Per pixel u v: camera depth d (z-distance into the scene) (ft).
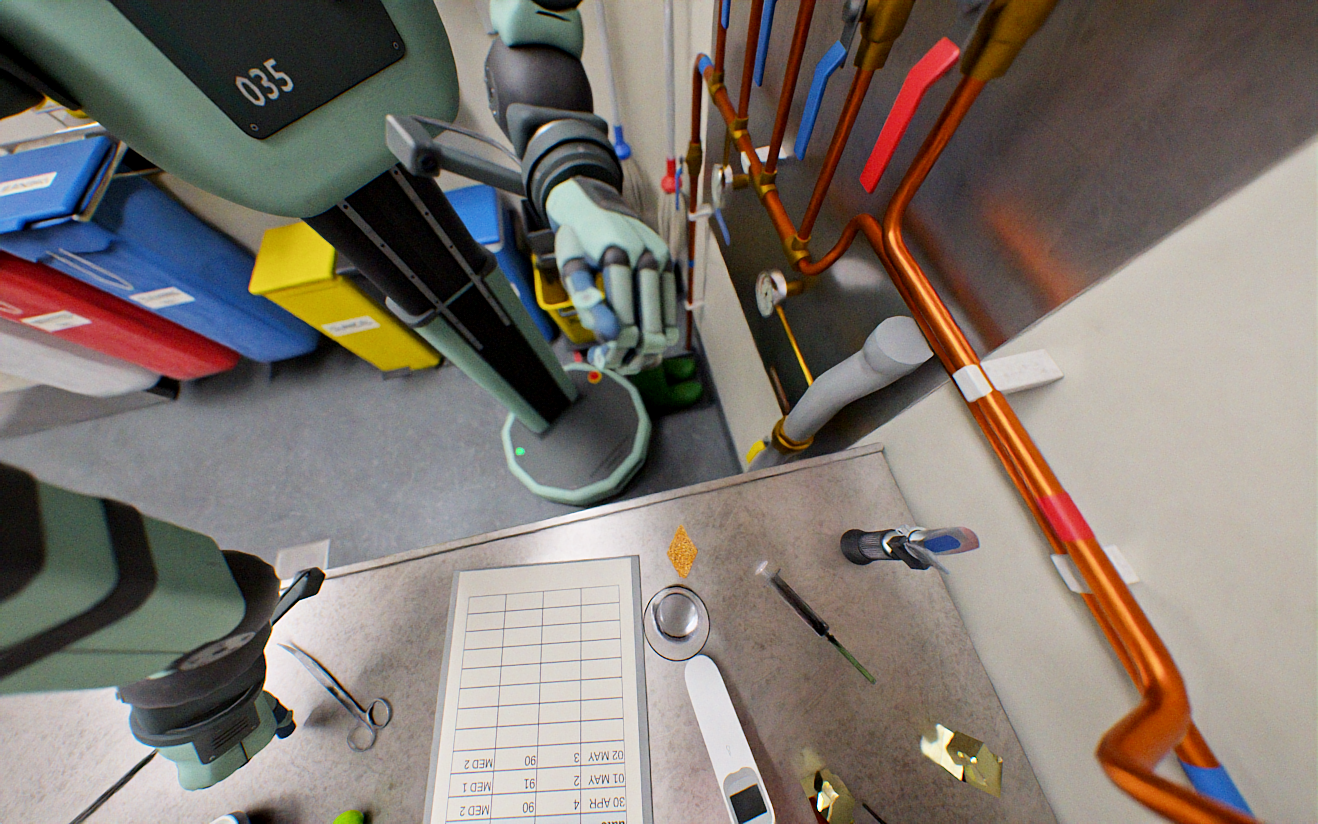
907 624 1.218
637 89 3.483
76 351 3.857
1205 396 0.600
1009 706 1.146
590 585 1.314
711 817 1.074
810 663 1.196
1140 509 0.716
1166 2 0.542
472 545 1.392
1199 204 0.554
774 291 1.719
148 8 0.662
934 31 0.888
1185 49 0.535
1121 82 0.604
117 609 0.484
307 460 4.869
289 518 4.588
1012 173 0.792
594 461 3.749
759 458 2.439
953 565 1.246
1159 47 0.557
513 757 1.145
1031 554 0.959
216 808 1.160
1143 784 0.445
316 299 3.729
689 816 1.078
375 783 1.156
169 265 3.198
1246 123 0.499
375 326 4.230
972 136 0.856
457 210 3.687
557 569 1.341
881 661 1.186
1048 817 1.026
